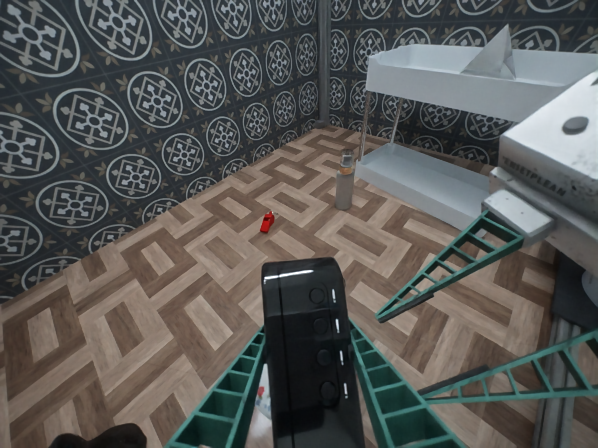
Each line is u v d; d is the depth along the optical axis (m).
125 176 0.479
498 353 0.301
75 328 0.377
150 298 0.405
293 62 0.662
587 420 0.248
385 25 0.578
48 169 0.388
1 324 0.393
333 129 0.849
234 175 0.677
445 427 0.060
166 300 0.400
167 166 0.534
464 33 0.491
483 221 0.106
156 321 0.374
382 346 0.319
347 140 0.776
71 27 0.337
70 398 0.306
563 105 0.082
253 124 0.658
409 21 0.541
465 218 0.434
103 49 0.371
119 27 0.373
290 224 0.509
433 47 0.459
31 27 0.311
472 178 0.526
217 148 0.608
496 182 0.107
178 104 0.491
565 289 0.327
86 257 0.491
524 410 0.259
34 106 0.345
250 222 0.525
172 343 0.346
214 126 0.574
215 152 0.609
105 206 0.477
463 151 0.627
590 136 0.074
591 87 0.079
